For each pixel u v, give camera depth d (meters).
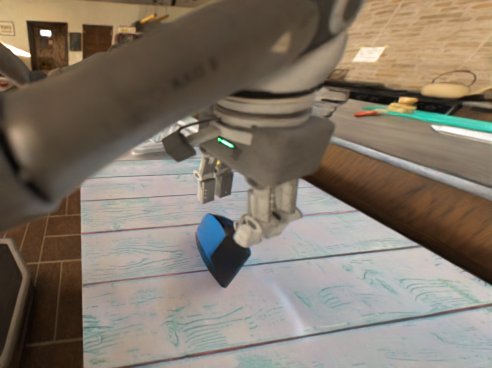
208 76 0.077
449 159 0.440
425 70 1.704
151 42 0.081
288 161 0.121
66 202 1.227
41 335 0.647
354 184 0.522
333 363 0.192
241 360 0.191
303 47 0.088
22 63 0.496
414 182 0.429
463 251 0.373
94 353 0.192
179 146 0.155
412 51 1.769
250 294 0.246
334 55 0.096
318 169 0.601
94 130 0.067
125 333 0.207
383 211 0.473
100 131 0.068
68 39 5.159
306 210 0.388
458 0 1.556
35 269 0.843
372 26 2.013
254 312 0.228
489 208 0.350
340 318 0.226
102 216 0.355
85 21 4.993
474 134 0.586
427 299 0.247
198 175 0.220
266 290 0.250
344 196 0.566
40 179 0.063
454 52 1.570
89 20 4.991
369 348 0.203
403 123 0.700
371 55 2.016
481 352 0.203
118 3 4.871
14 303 0.567
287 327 0.216
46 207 0.071
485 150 0.495
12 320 0.532
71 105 0.067
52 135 0.063
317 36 0.094
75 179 0.072
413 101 0.792
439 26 1.637
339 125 0.650
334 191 0.589
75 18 4.939
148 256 0.287
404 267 0.286
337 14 0.087
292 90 0.111
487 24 1.443
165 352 0.195
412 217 0.431
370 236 0.335
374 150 0.477
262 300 0.240
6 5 4.665
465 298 0.250
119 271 0.266
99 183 0.445
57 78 0.079
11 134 0.061
